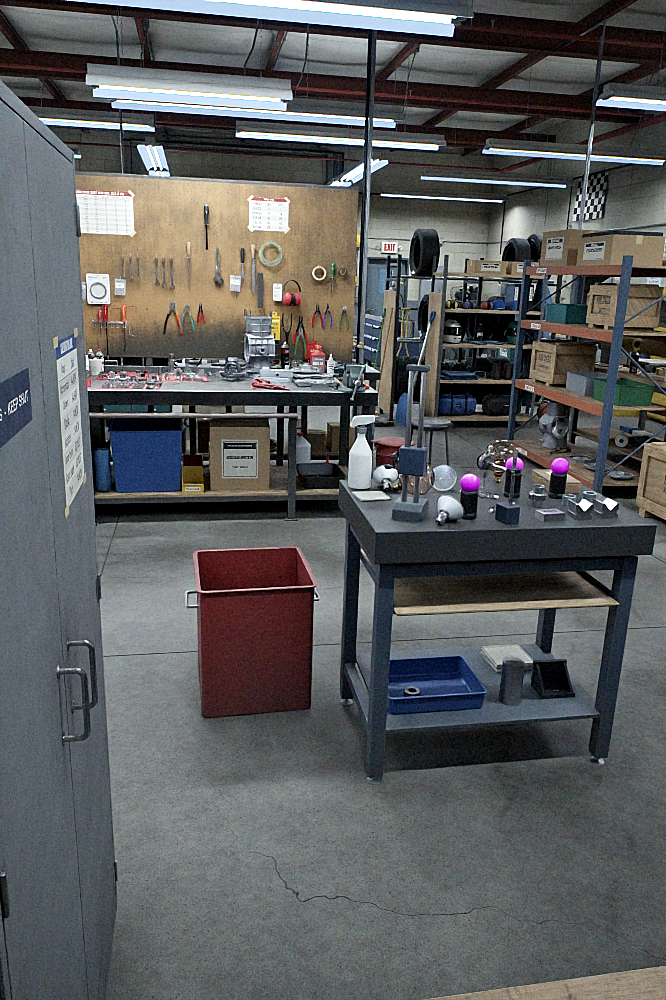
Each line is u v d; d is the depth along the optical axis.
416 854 2.227
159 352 5.596
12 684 0.895
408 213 15.804
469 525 2.326
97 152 14.483
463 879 2.140
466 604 2.424
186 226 5.388
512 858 2.224
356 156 15.316
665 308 6.109
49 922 1.081
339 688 3.116
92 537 1.584
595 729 2.650
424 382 2.269
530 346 8.652
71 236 1.384
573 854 2.248
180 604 3.855
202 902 2.031
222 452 5.112
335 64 9.682
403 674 2.810
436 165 14.851
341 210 5.542
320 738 2.773
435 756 2.690
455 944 1.929
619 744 2.798
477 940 1.942
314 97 9.816
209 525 5.085
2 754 0.845
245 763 2.616
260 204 5.433
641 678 3.278
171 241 5.398
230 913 1.999
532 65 9.032
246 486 5.199
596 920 2.016
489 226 16.117
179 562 4.415
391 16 4.014
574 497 2.558
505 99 10.278
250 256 5.520
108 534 4.844
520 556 2.341
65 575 1.259
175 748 2.685
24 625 0.961
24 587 0.965
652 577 4.433
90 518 1.560
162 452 5.016
